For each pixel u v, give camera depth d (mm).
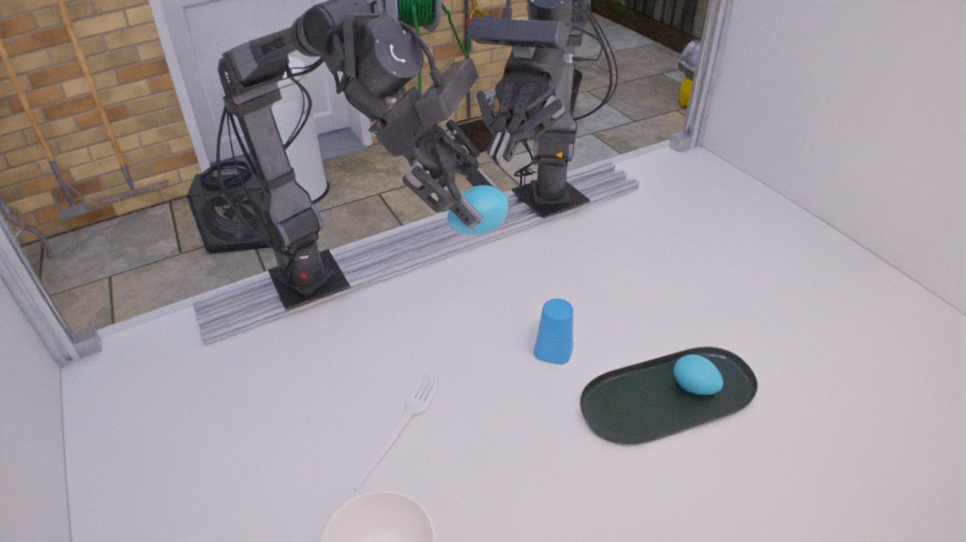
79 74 2278
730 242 1240
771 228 1275
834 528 762
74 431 898
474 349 1028
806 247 1224
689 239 1249
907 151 1069
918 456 837
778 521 776
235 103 889
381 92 647
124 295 2286
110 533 771
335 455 873
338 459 867
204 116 2870
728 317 1074
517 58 765
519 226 1267
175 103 2544
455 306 1108
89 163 2505
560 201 1306
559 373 985
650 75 3805
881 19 1024
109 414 925
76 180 2515
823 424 892
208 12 2613
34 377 861
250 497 819
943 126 991
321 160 2737
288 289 1110
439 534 779
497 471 850
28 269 899
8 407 728
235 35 2732
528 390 960
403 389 965
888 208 1143
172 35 2580
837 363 984
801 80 1224
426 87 3102
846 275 1155
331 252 1239
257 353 1026
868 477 817
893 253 1164
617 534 774
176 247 2515
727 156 1483
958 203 1011
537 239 1256
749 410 918
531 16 756
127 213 2734
